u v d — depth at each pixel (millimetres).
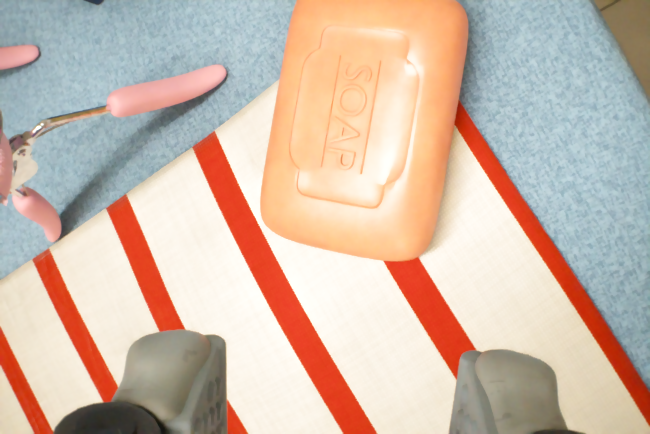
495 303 272
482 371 104
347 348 294
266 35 305
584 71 260
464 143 275
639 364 255
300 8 270
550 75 265
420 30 253
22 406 356
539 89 266
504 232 271
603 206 259
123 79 331
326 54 264
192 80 302
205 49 315
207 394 102
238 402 311
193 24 317
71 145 342
